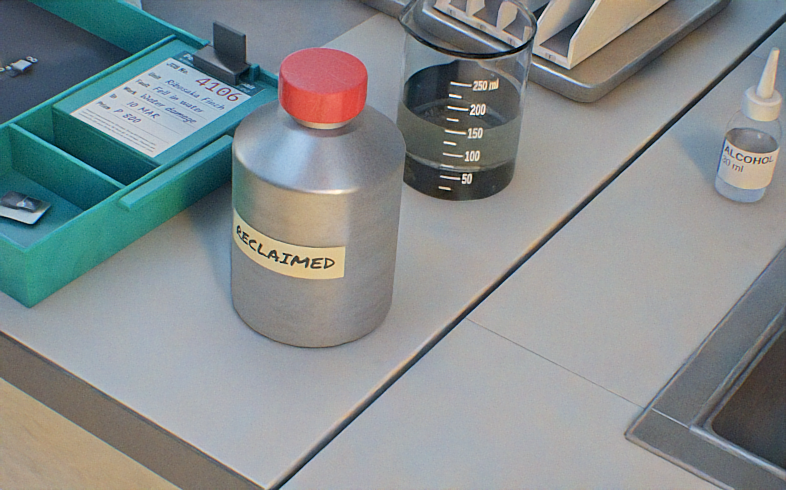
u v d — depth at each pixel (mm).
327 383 727
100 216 764
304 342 740
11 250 735
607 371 749
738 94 960
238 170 706
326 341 741
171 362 729
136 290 768
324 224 696
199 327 750
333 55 703
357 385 727
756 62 992
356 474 683
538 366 748
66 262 758
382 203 706
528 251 821
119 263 783
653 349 764
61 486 835
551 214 846
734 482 695
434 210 840
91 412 721
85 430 792
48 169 813
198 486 698
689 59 989
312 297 723
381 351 747
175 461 699
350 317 737
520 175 872
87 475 813
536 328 770
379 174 697
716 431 740
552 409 725
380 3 994
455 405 722
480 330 765
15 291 750
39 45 932
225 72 864
